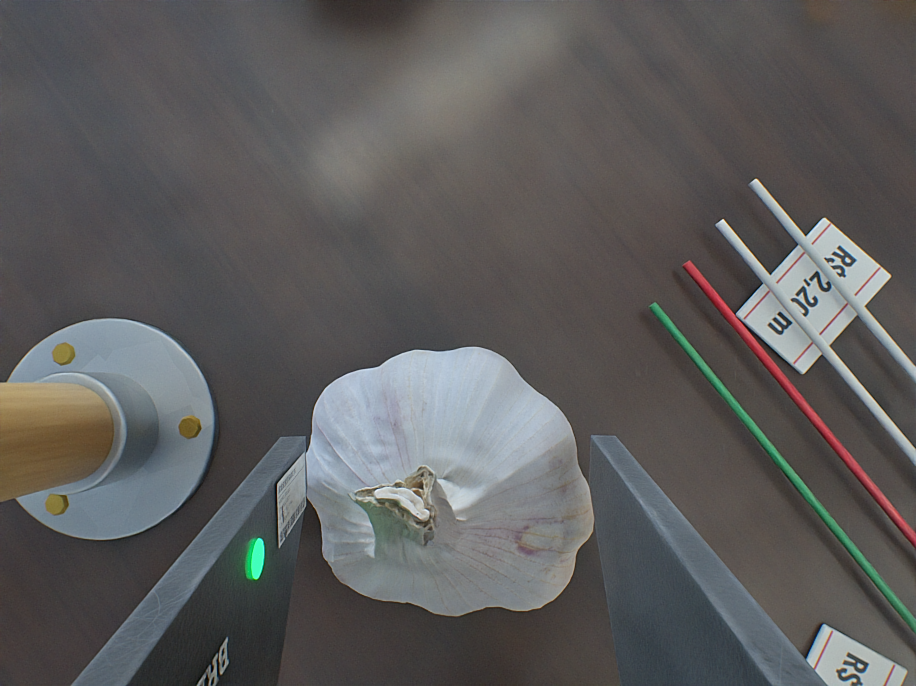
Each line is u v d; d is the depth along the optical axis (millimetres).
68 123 154
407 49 155
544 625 144
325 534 114
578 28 156
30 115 154
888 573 145
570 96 154
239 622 74
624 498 88
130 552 146
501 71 155
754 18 156
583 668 143
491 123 154
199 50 155
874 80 154
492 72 155
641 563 80
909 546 145
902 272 151
